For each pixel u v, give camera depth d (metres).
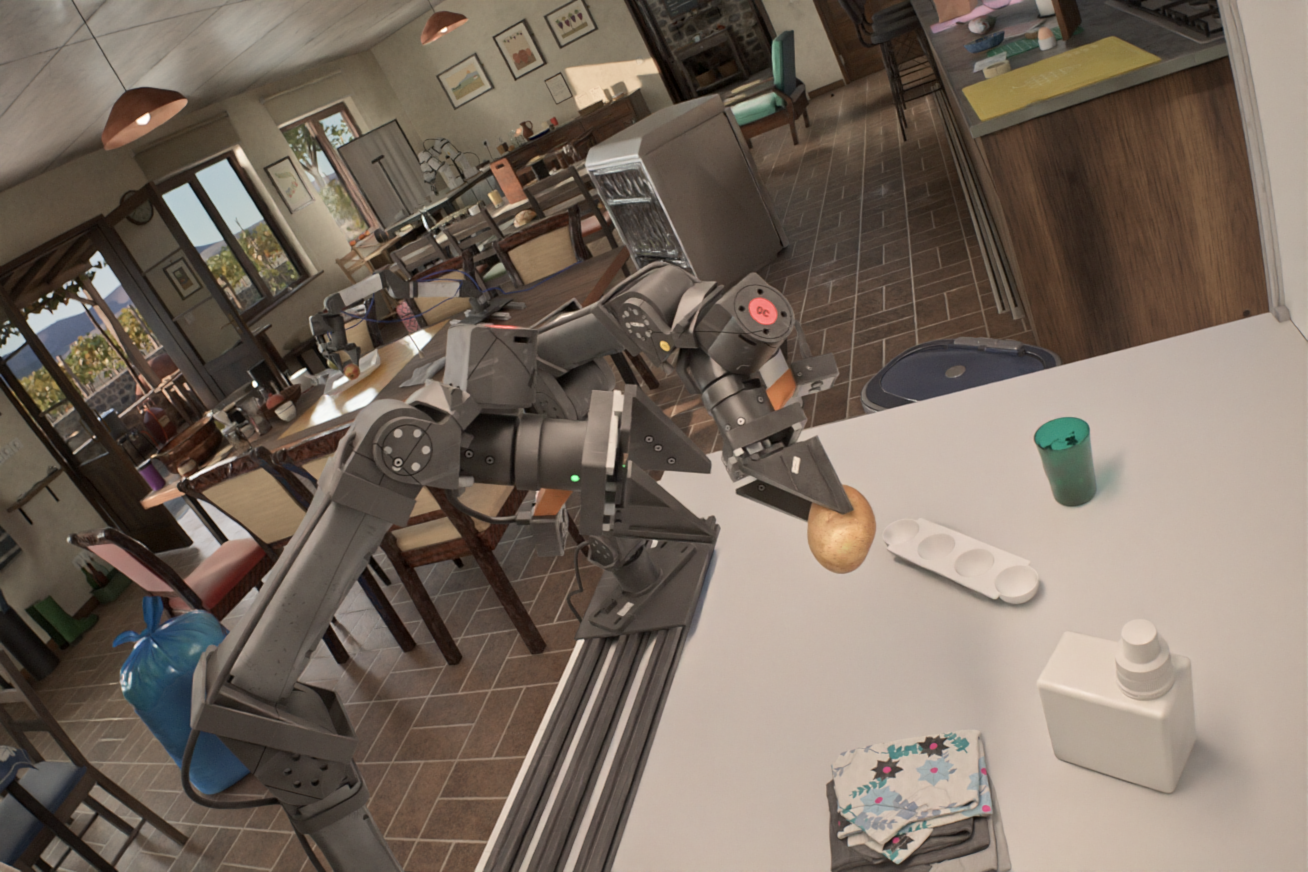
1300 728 0.622
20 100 3.734
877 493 1.222
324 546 0.572
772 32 8.342
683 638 1.138
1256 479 0.877
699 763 0.945
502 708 2.387
